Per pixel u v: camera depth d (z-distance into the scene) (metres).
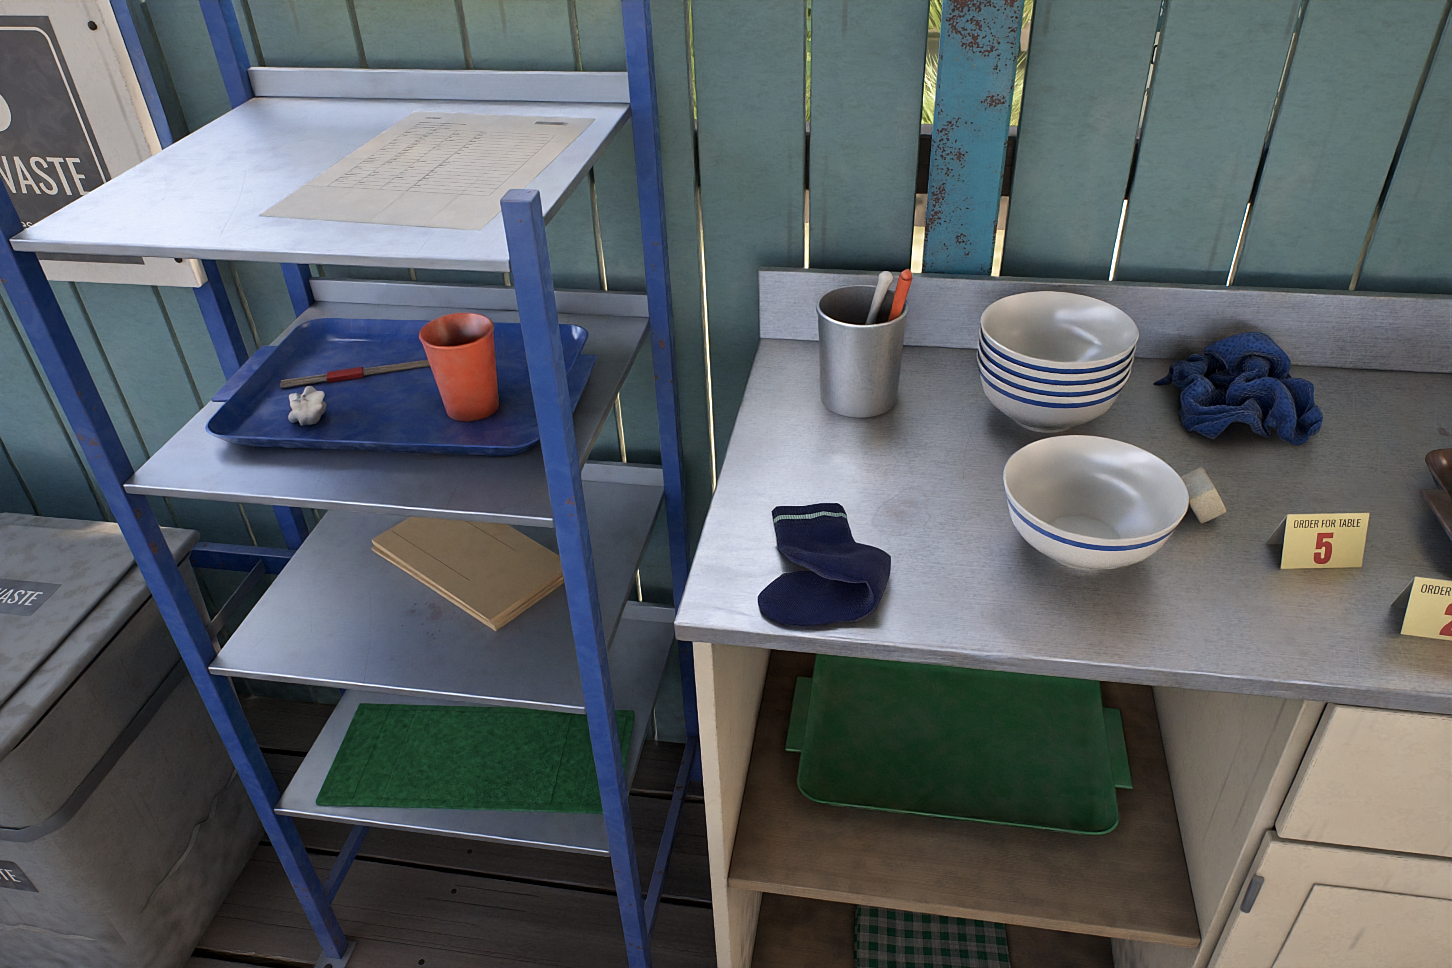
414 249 0.863
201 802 1.582
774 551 0.978
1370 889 0.966
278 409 1.161
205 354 1.545
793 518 1.001
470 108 1.164
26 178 1.323
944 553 0.969
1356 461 1.062
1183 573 0.936
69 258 1.385
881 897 1.137
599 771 1.210
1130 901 1.124
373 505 1.024
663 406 1.376
